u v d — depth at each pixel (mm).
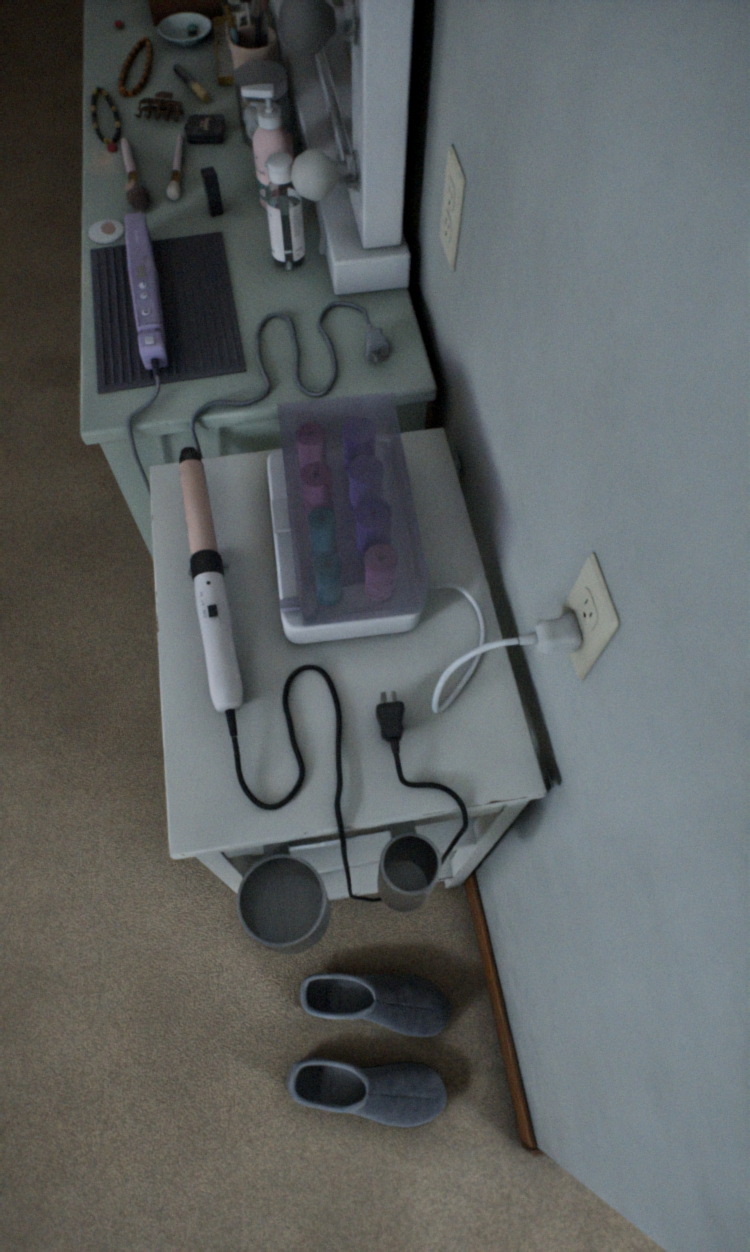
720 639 441
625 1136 743
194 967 1370
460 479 1030
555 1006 941
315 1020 1331
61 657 1651
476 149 747
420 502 932
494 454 849
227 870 906
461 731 798
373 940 1392
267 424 1017
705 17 368
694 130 391
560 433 642
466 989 1355
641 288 470
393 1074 1245
